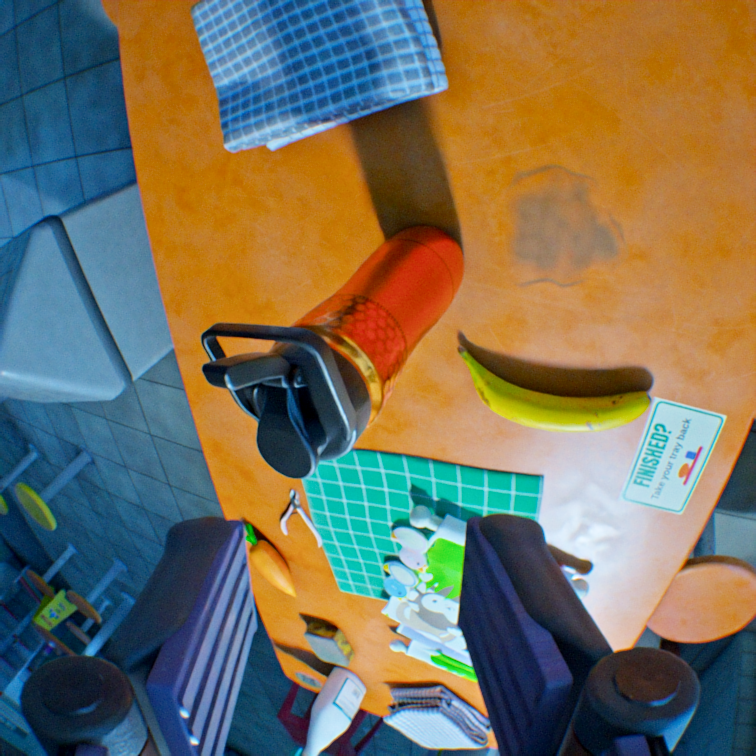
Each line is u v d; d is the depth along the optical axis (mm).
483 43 331
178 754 55
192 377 676
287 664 1132
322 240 489
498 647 71
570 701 60
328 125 393
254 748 5760
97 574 3876
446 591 697
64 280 856
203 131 466
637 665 52
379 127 405
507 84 344
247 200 494
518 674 61
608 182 356
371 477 641
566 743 53
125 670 55
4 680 4865
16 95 1459
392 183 430
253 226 509
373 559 737
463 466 573
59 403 2479
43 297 818
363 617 850
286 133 372
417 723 916
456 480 588
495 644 72
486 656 76
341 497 685
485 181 398
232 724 5250
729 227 328
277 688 3582
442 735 894
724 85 269
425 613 745
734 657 1459
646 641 1429
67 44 1262
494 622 76
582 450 501
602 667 53
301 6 301
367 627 866
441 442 568
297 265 515
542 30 307
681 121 302
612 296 406
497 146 377
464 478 582
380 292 339
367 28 299
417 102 380
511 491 565
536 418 471
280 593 919
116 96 1326
